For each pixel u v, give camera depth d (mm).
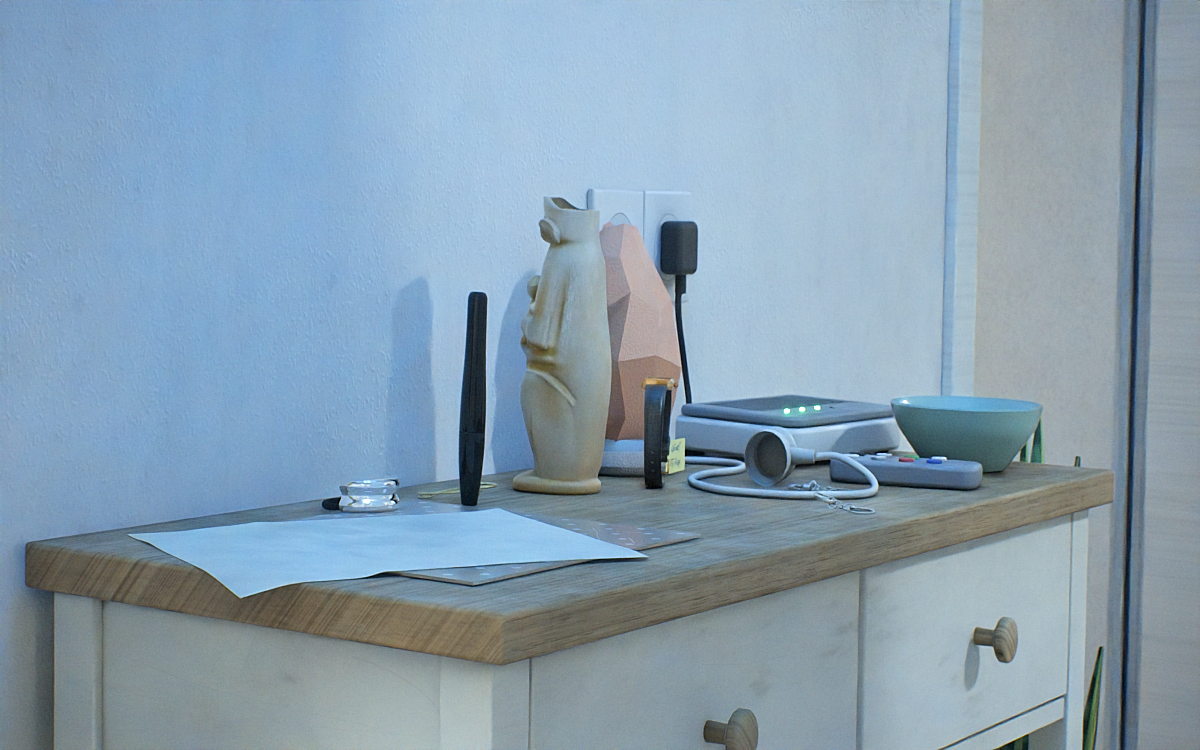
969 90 2655
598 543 1499
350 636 1319
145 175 1565
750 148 2263
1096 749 3605
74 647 1469
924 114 2593
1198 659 3527
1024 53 3632
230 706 1403
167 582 1399
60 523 1513
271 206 1674
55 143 1495
